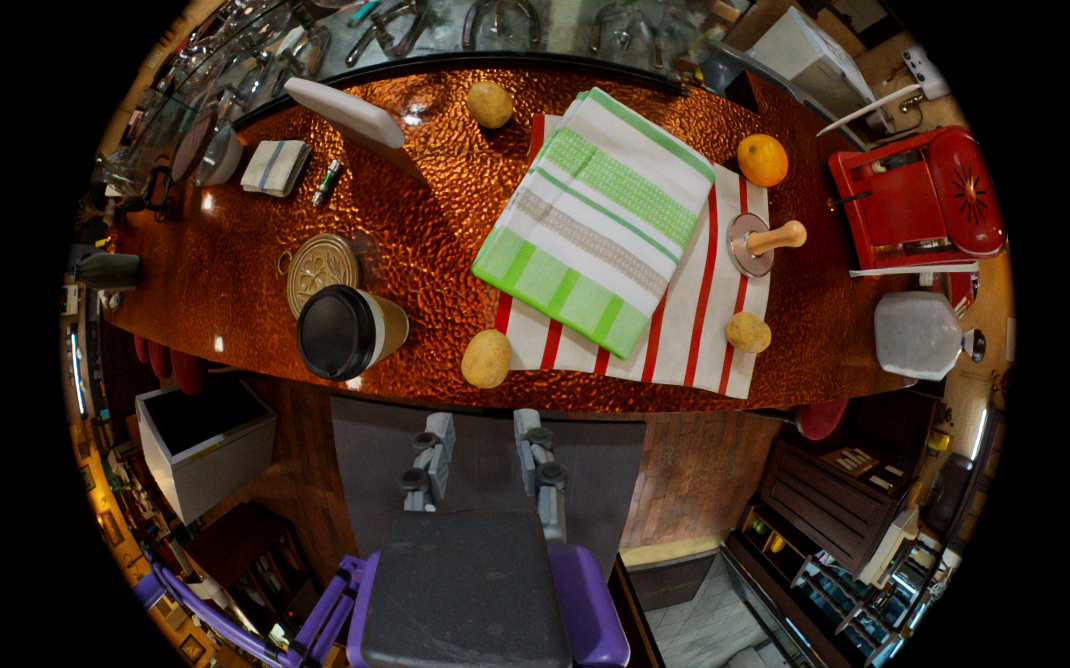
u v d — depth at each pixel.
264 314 0.260
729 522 1.464
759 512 1.325
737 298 0.284
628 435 0.360
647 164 0.255
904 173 0.130
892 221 0.192
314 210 0.255
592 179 0.252
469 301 0.272
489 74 0.253
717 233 0.278
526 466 0.115
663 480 1.401
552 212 0.254
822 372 0.301
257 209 0.248
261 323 0.261
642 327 0.264
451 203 0.264
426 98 0.252
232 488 0.880
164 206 0.195
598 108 0.237
